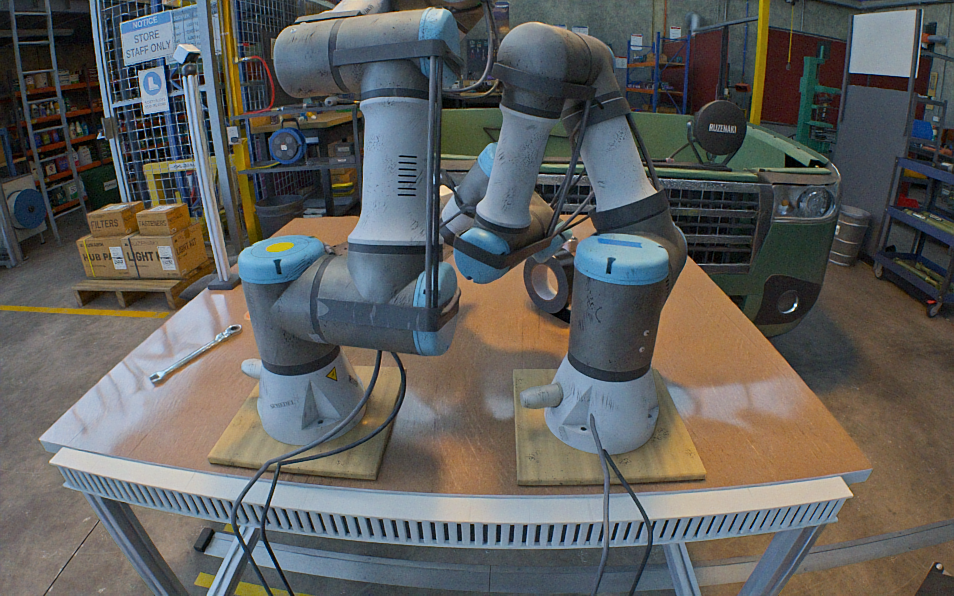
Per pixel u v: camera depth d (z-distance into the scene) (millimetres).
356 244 413
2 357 1985
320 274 432
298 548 1154
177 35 3226
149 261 2542
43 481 1266
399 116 394
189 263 2642
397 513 423
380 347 436
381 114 396
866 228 2855
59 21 4114
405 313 402
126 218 2549
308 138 3152
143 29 2497
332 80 411
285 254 438
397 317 404
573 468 453
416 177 411
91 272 2632
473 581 1074
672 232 511
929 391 1562
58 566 986
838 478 412
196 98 763
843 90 2928
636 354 438
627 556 1113
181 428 520
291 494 441
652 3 7508
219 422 534
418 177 412
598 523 407
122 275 2624
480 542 429
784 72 4556
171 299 2465
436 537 430
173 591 656
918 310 2233
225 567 867
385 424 423
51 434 488
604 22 7762
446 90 510
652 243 443
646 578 1045
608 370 446
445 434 521
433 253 423
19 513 1123
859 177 2897
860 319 2179
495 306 805
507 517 417
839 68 4423
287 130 2807
